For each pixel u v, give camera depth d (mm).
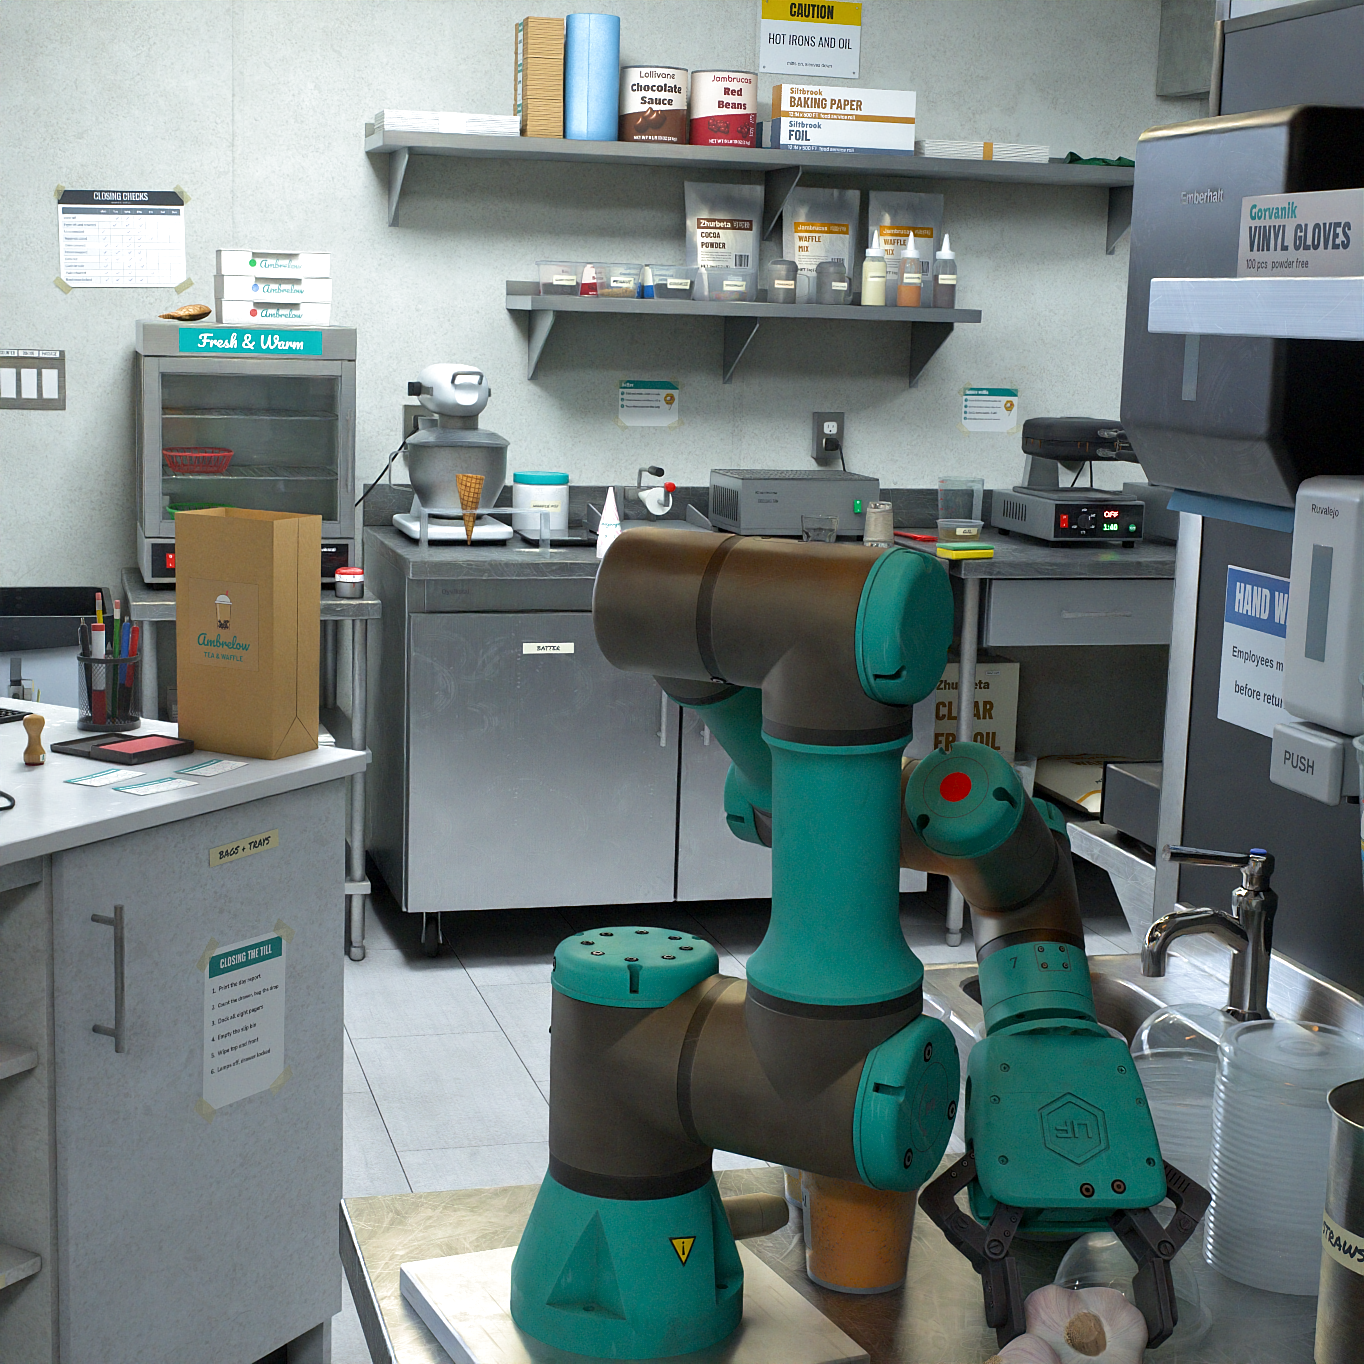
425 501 5035
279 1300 2891
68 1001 2501
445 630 4764
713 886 5017
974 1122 1237
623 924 5331
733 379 5599
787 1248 1378
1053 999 1264
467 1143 3913
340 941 2923
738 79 5240
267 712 2822
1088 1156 1219
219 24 5146
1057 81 5691
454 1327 1218
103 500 5252
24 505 5207
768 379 5622
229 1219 2786
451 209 5350
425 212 5336
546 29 5104
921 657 1084
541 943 5152
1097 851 2367
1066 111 5711
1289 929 1939
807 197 5493
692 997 1177
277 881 2797
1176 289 1445
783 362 5625
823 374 5657
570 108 5148
